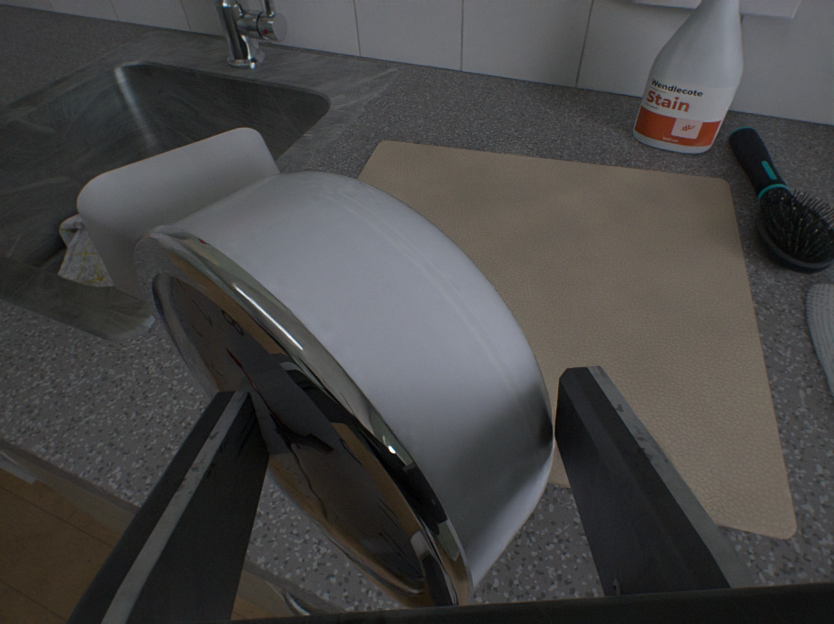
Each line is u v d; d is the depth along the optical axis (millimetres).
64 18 875
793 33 516
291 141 724
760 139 505
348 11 684
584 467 97
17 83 708
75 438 339
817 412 331
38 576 1134
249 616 1067
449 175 517
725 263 420
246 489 105
